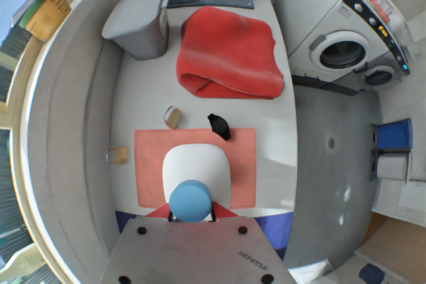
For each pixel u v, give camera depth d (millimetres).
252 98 393
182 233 74
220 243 68
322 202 1305
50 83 130
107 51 307
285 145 399
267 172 391
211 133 387
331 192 1319
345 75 956
